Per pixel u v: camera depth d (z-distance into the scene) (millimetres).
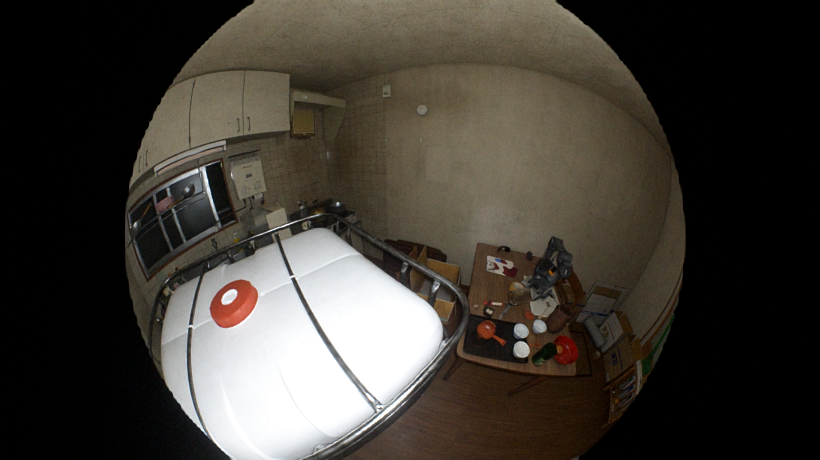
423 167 1565
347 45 675
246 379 194
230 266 542
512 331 740
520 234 1417
